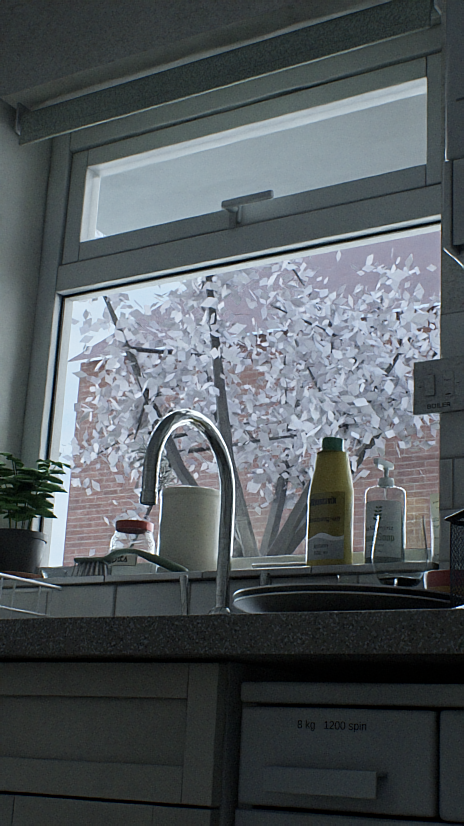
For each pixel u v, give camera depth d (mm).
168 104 2521
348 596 1184
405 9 2091
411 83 2230
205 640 1192
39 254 2607
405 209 2144
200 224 2398
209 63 2304
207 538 2068
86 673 1308
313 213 2248
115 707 1286
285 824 1171
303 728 1184
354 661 1180
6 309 2496
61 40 2493
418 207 2130
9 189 2543
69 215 2602
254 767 1201
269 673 1305
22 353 2526
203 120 2468
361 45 2119
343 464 1904
